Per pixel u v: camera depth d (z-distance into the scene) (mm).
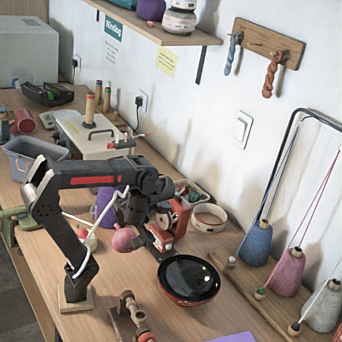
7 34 2282
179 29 1361
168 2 1646
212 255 1330
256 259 1299
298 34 1161
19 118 1824
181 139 1733
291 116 1181
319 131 1157
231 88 1426
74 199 1501
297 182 1254
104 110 2132
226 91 1450
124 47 2006
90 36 2309
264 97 1237
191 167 1706
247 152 1414
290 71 1206
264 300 1199
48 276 1178
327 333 1131
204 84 1545
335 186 1144
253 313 1175
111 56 2134
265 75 1220
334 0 1053
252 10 1287
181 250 1355
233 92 1421
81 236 1252
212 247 1390
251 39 1287
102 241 1335
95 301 1128
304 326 1139
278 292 1219
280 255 1366
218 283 1161
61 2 2579
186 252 1350
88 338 1028
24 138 1557
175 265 1221
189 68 1605
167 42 1301
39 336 1967
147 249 1334
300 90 1187
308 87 1163
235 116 1433
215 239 1428
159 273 1169
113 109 2222
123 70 2054
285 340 1112
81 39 2419
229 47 1329
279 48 1202
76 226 1378
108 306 1120
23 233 1311
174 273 1213
